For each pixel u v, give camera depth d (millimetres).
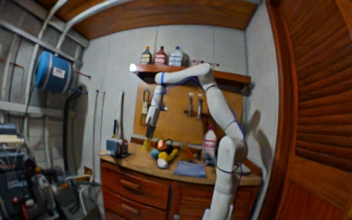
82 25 1143
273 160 594
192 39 1295
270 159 645
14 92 433
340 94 159
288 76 561
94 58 1464
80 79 1482
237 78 1028
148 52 1226
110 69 1409
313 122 359
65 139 1179
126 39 1406
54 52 954
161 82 861
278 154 553
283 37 573
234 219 639
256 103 966
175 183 729
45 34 740
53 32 859
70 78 1034
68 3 714
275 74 665
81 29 1214
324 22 183
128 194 743
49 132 1016
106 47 1444
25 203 236
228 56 1234
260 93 897
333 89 208
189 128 1232
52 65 758
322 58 265
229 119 527
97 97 1413
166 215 714
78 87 1472
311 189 265
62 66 901
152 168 739
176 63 1175
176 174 712
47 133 952
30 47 563
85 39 1415
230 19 1106
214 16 1118
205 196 680
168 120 1263
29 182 384
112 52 1423
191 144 1234
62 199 880
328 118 242
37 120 818
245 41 1215
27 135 642
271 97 719
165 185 718
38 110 795
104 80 1412
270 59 722
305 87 426
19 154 331
